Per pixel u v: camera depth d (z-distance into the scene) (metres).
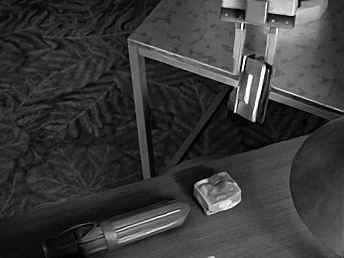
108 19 3.052
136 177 2.489
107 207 1.285
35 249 1.233
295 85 1.613
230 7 1.131
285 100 1.622
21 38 3.003
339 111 1.560
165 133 2.614
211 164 1.337
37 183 2.492
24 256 1.225
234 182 1.269
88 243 1.184
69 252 1.181
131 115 2.680
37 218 1.276
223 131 2.606
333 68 1.643
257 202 1.275
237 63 1.160
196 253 1.213
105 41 2.960
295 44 1.702
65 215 1.278
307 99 1.584
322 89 1.601
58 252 1.176
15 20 3.085
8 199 2.452
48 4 3.144
